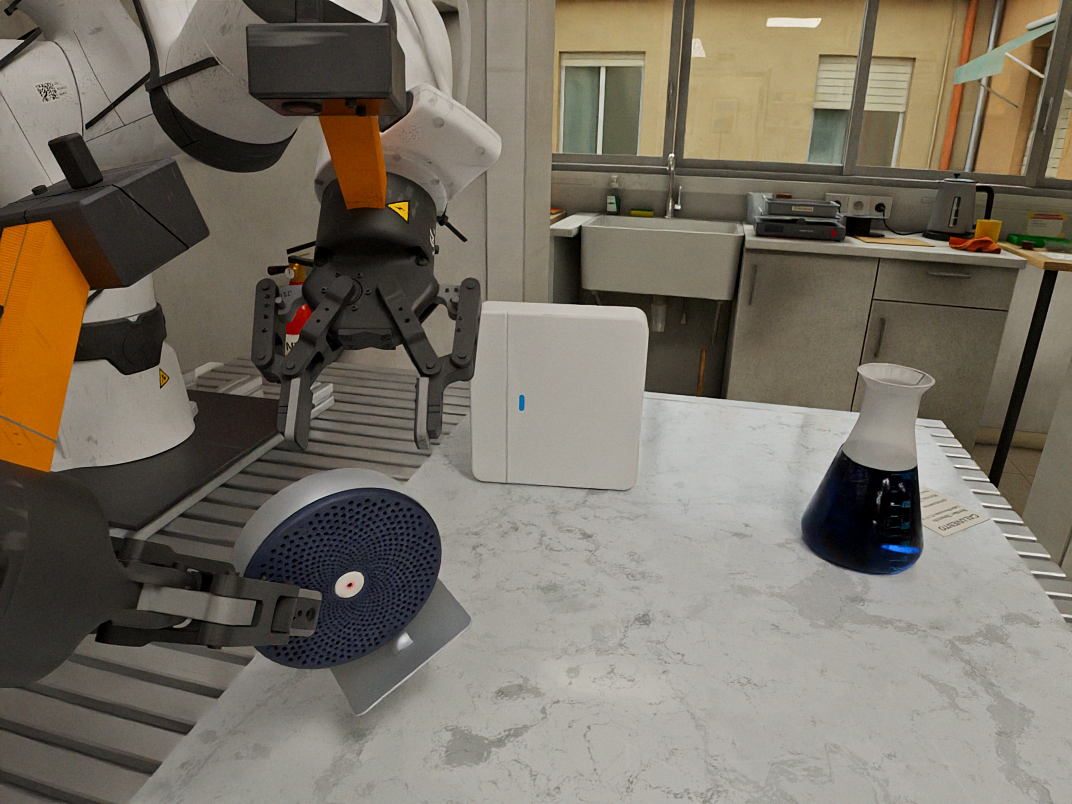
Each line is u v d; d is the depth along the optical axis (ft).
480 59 3.853
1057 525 4.125
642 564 1.930
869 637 1.650
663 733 1.371
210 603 0.769
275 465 2.448
